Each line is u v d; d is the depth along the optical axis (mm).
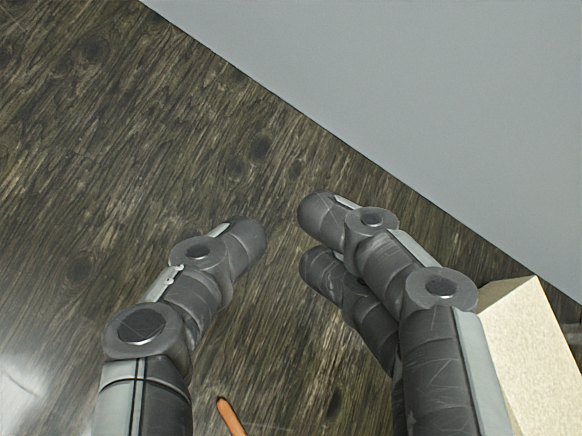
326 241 153
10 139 400
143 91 459
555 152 435
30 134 407
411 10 368
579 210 491
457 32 368
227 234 159
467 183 525
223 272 150
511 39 356
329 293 163
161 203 442
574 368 532
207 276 144
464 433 85
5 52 413
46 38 431
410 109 460
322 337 481
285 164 508
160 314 126
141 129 449
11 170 395
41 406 367
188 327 130
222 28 466
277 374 452
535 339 517
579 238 531
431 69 409
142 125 451
